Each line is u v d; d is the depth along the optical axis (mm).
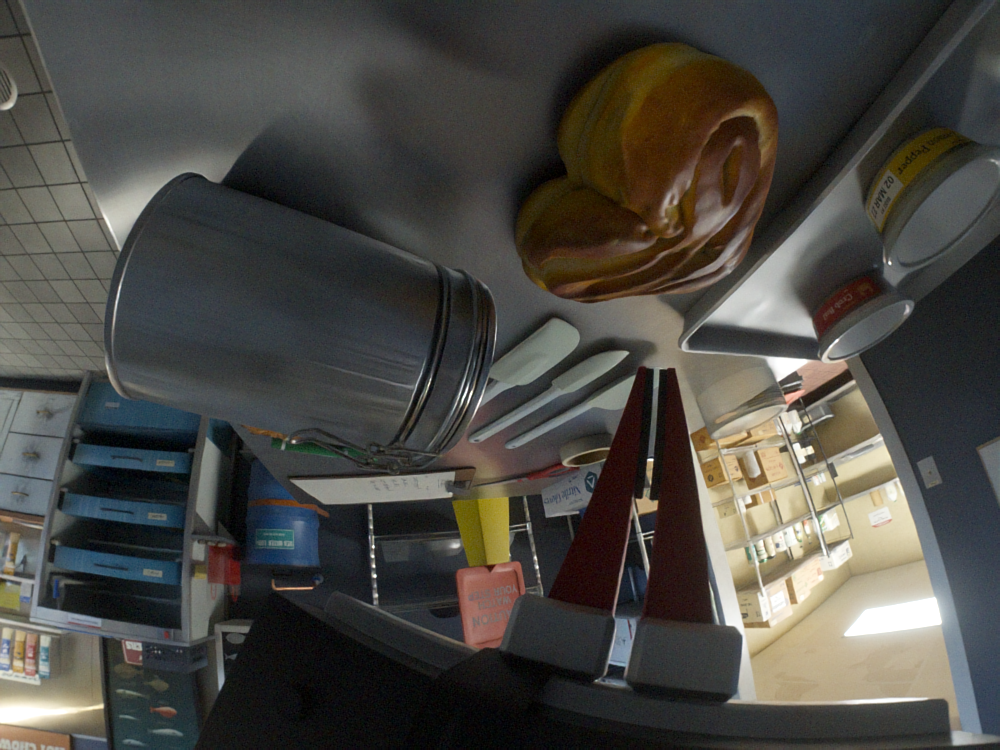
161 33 69
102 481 1440
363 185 156
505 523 1102
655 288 188
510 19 101
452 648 52
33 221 636
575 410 424
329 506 2061
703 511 1998
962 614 616
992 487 626
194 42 77
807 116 137
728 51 112
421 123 135
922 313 922
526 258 182
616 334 309
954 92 99
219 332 99
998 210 174
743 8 93
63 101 68
